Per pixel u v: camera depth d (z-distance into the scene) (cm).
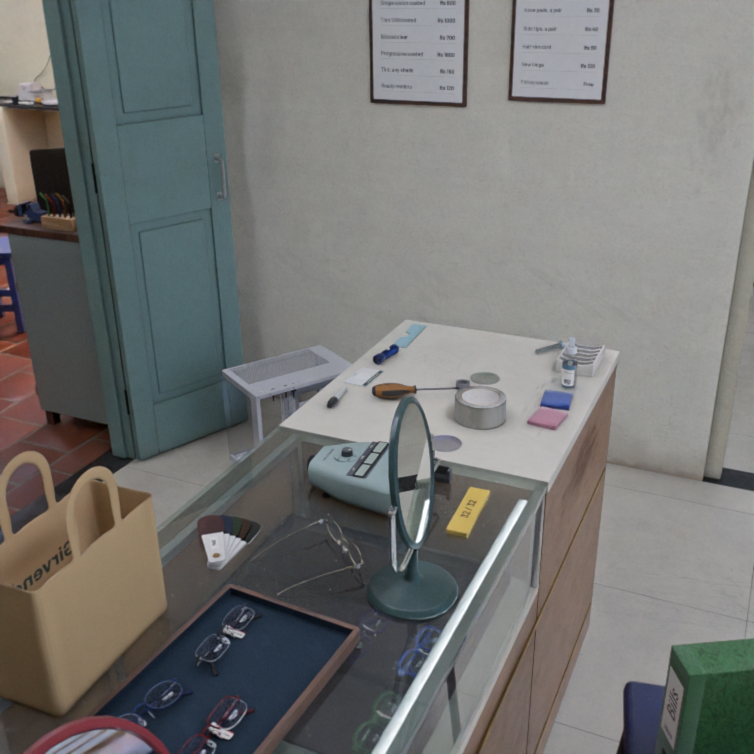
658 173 294.4
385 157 332.7
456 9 300.0
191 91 316.2
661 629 256.1
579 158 303.2
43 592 102.6
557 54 292.1
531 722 184.7
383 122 327.7
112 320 326.8
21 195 747.9
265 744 102.3
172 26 303.5
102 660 115.3
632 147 294.7
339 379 199.4
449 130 318.5
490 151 315.2
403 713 112.9
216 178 332.5
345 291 362.6
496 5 295.4
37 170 349.1
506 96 305.5
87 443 362.7
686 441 326.2
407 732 107.8
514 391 192.5
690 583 275.1
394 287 352.4
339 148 339.2
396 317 357.3
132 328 327.4
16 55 743.5
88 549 109.2
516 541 143.8
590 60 288.6
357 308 363.3
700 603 266.3
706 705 144.6
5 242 473.2
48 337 357.1
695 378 315.8
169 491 328.0
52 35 287.8
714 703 144.6
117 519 113.7
